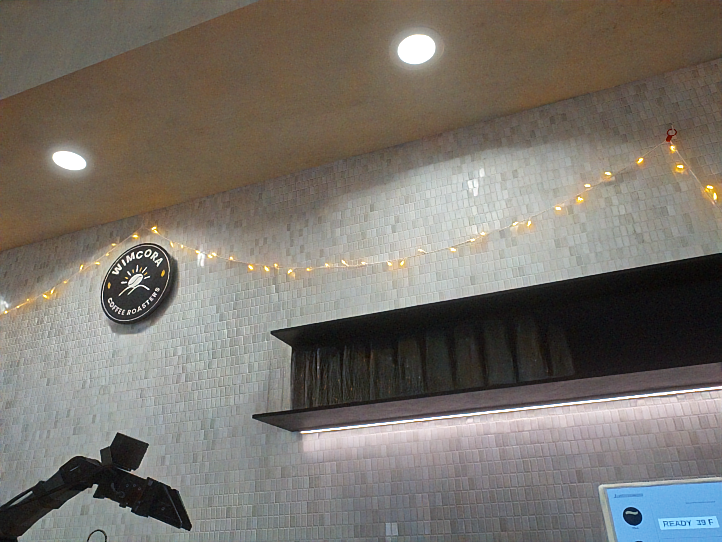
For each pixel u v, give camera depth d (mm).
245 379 1780
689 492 950
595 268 1517
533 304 1507
